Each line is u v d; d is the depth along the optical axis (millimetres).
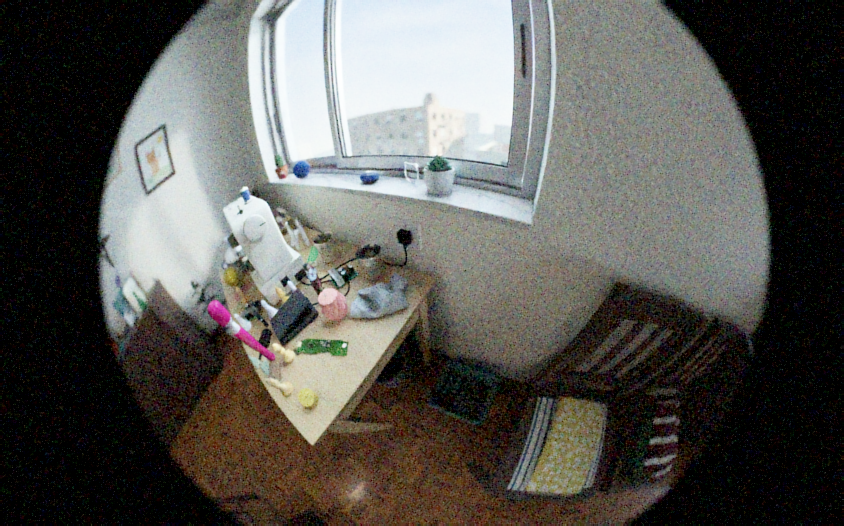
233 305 405
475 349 760
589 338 305
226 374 639
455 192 428
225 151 726
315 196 659
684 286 174
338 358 339
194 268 672
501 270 444
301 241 696
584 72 138
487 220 359
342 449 531
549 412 391
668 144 109
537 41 180
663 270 208
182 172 423
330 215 678
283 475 270
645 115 115
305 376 292
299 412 224
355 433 622
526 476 232
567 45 121
